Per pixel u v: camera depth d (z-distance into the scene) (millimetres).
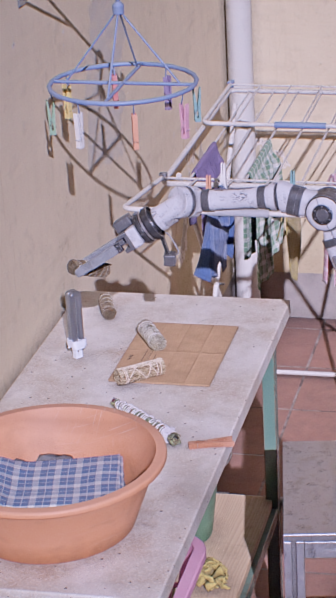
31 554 2852
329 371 5420
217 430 3295
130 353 3623
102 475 2978
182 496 3065
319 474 3526
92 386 3493
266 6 5414
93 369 3568
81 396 3452
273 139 5585
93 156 4053
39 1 3613
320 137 5552
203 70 5163
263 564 4382
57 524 2802
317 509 3395
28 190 3597
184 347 3642
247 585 3730
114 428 3084
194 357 3594
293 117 5542
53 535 2819
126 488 2827
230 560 3783
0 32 3385
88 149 4010
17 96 3502
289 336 5677
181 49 4875
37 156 3646
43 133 3678
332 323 5764
